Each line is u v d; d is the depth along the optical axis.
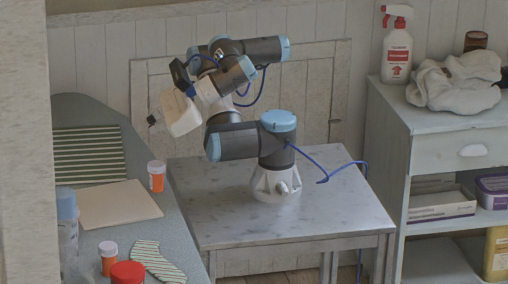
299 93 4.243
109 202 3.254
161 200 3.259
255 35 4.136
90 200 3.268
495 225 4.120
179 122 2.968
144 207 3.225
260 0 4.062
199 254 3.090
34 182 2.272
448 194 4.187
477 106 3.893
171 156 4.302
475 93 3.902
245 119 4.267
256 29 4.126
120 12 4.024
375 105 4.184
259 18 4.108
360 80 4.263
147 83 4.160
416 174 3.962
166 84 4.167
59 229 2.880
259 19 4.109
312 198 3.239
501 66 4.215
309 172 3.354
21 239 2.327
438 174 4.263
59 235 2.888
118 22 4.040
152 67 4.131
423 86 3.944
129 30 4.073
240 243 3.085
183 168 3.406
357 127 4.351
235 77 2.993
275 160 3.188
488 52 3.956
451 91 3.906
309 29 4.148
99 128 3.602
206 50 3.265
